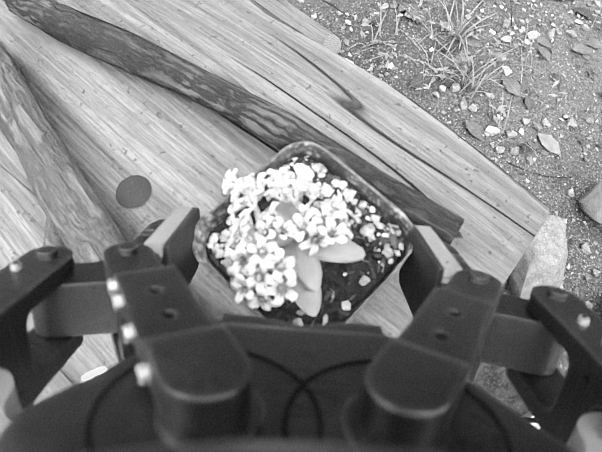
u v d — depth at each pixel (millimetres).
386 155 216
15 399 68
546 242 793
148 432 55
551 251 787
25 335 82
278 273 123
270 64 238
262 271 125
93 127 224
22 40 251
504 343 101
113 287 81
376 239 147
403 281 146
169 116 226
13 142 200
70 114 228
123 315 78
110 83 235
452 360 61
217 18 252
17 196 210
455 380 56
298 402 63
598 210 856
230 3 257
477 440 57
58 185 185
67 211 180
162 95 231
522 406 774
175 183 211
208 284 193
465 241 199
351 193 151
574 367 81
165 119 225
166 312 72
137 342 65
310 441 56
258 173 149
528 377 100
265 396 63
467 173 212
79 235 176
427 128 222
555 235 800
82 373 179
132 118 226
